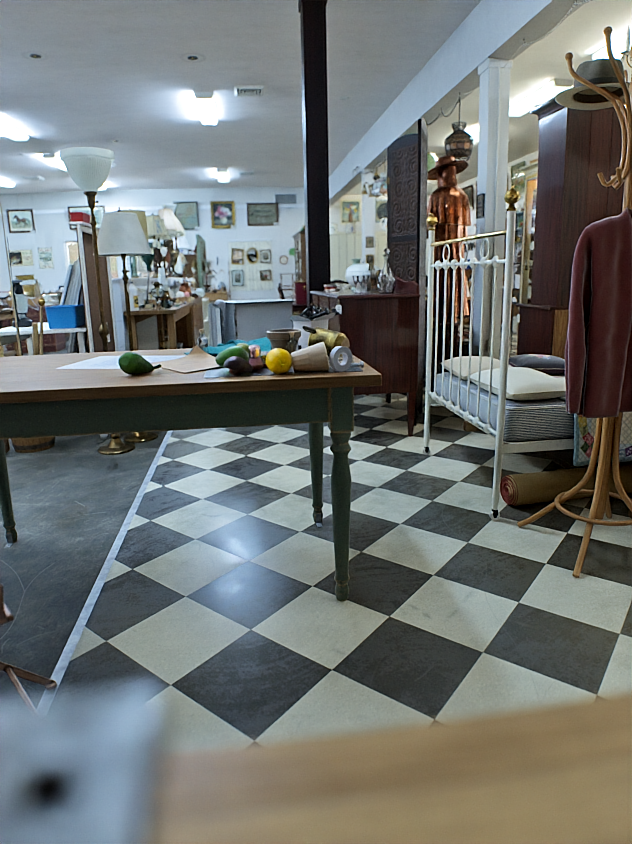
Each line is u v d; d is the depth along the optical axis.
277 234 14.141
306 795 0.246
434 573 1.957
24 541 2.256
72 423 1.552
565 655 1.501
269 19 4.710
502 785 0.247
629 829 0.221
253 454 3.342
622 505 2.471
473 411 2.598
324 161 4.544
